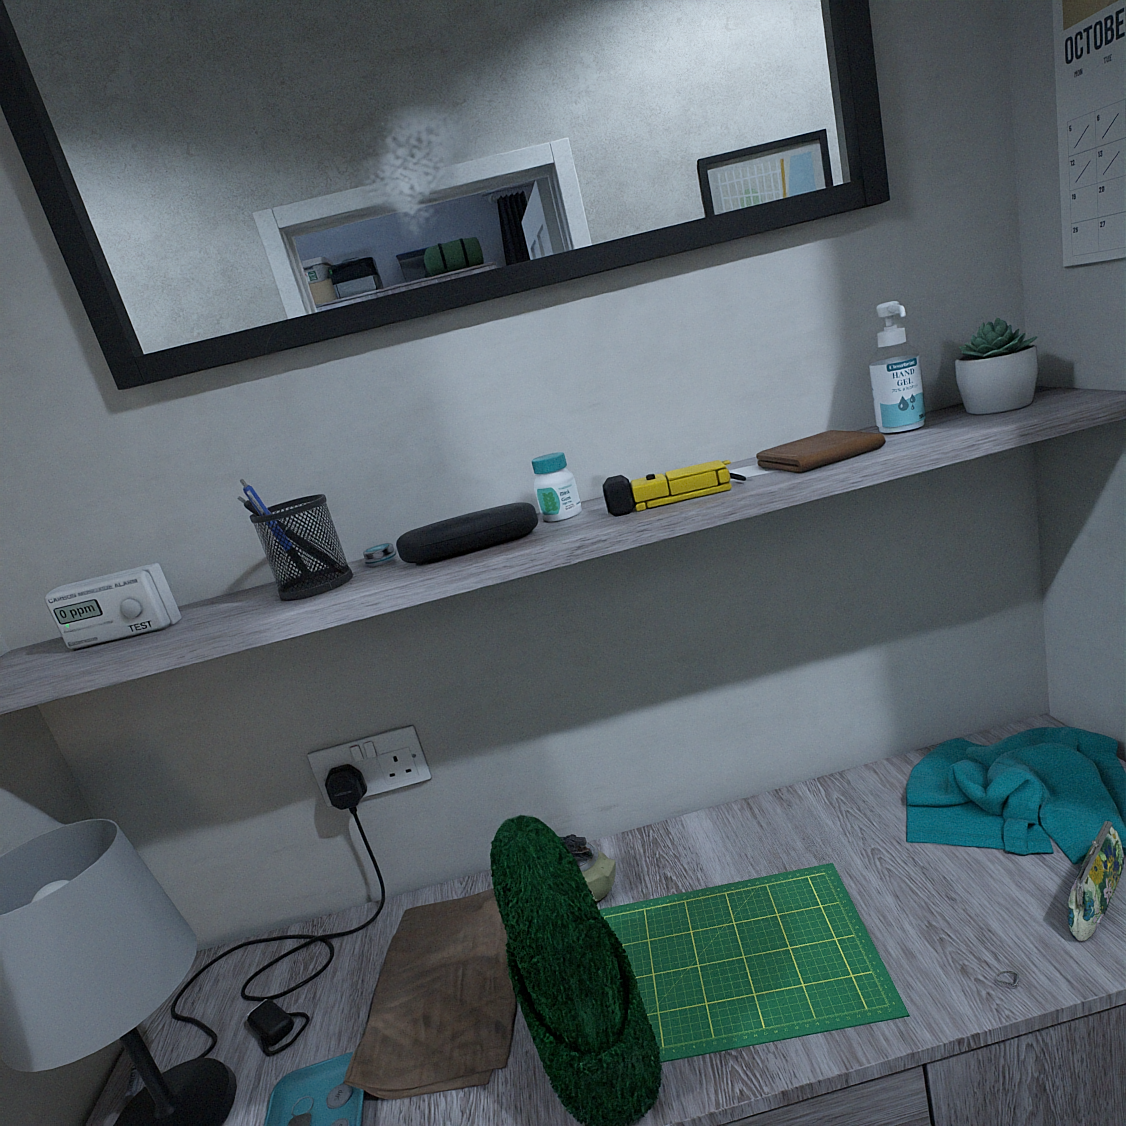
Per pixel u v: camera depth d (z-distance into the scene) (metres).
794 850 0.978
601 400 0.940
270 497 0.926
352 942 1.010
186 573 0.939
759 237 0.909
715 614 1.036
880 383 0.897
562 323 0.910
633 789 1.096
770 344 0.945
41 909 0.660
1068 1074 0.730
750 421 0.969
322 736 1.018
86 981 0.678
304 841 1.058
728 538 1.008
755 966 0.821
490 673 1.022
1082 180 0.823
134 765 0.999
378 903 1.072
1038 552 1.067
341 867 1.075
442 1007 0.866
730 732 1.089
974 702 1.123
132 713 0.979
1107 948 0.748
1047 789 0.952
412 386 0.910
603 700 1.052
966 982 0.749
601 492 0.972
